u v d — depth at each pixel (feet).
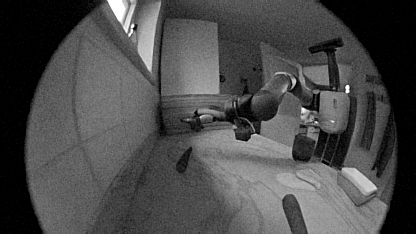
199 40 2.234
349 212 0.236
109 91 0.393
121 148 0.582
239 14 1.743
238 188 0.679
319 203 0.420
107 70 0.313
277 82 0.689
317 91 6.961
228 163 0.999
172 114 1.924
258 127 6.124
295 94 1.129
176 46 2.142
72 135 0.168
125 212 0.411
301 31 1.520
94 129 0.304
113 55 0.310
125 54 0.467
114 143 0.494
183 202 0.574
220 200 0.589
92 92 0.248
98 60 0.206
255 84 5.467
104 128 0.389
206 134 2.062
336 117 0.820
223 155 1.165
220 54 4.176
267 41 3.304
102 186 0.323
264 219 0.436
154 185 0.701
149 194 0.611
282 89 0.673
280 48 3.590
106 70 0.304
